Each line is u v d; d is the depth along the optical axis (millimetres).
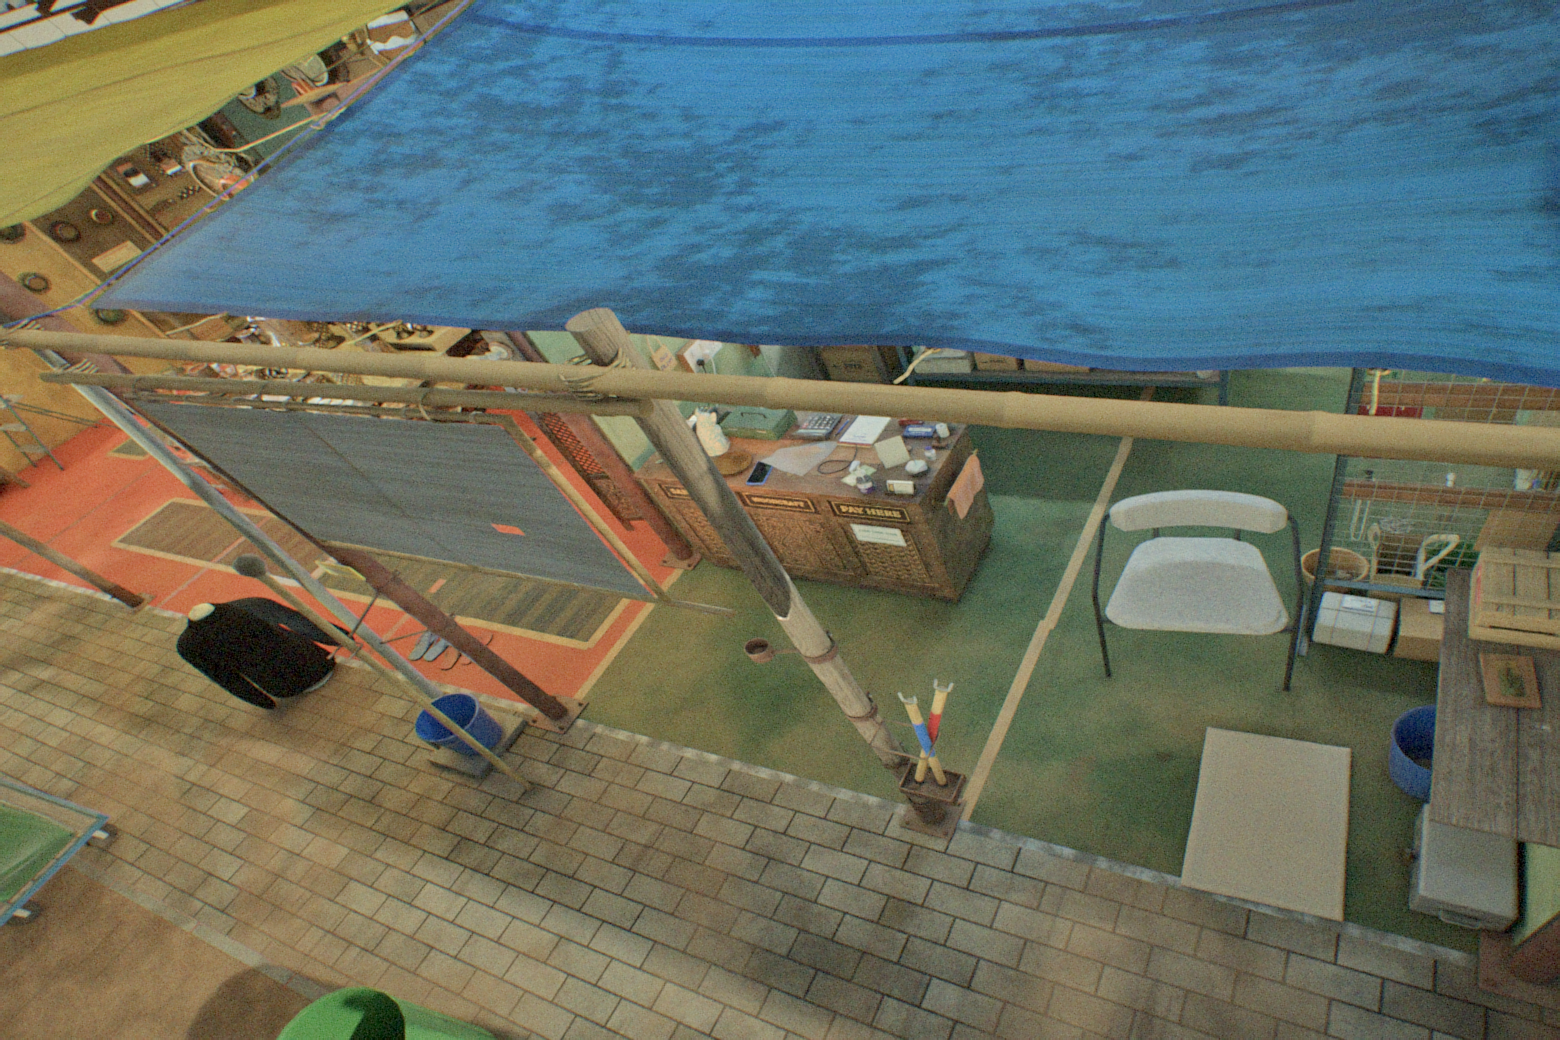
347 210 2361
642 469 3942
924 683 3653
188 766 4406
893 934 2930
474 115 2629
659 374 1350
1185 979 2620
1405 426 940
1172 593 3105
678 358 4297
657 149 2330
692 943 3080
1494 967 2444
